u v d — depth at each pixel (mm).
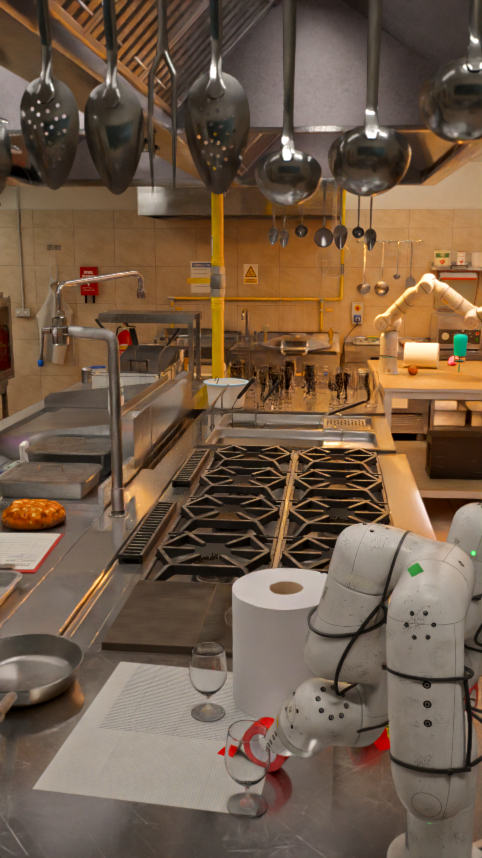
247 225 8085
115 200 8174
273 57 2733
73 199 8214
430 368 6259
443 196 7854
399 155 783
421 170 4730
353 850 1213
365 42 2695
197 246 8176
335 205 4806
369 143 773
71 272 8357
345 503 2855
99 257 8297
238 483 3350
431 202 7876
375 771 1398
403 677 858
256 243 8112
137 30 1975
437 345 6192
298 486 3106
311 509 2927
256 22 2696
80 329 2614
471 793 985
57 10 1594
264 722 1395
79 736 1495
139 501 2902
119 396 2654
